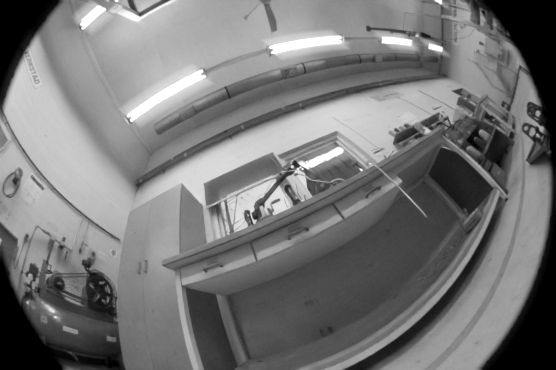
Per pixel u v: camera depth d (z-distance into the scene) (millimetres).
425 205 1192
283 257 831
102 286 854
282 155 2259
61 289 375
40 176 607
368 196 814
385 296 862
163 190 2413
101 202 1673
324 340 692
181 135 3816
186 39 2320
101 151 1910
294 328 902
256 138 2647
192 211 1594
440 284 397
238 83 2811
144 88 2663
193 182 2314
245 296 1150
